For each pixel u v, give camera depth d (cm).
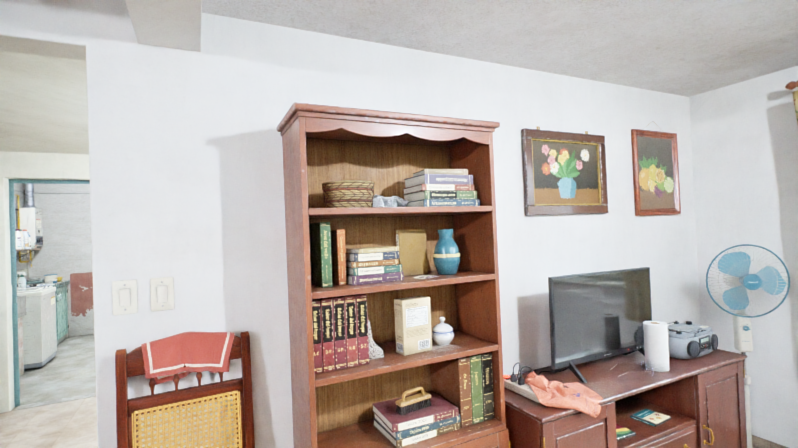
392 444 156.7
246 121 161.9
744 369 241.9
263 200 163.8
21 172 375.4
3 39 133.9
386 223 184.3
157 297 146.2
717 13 173.1
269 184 165.0
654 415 211.2
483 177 177.4
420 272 180.0
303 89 172.1
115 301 141.1
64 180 396.9
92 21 141.3
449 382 174.6
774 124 248.1
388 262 160.0
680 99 285.9
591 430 172.9
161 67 149.8
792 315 243.3
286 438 164.8
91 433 317.5
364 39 183.5
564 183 233.7
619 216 254.8
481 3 157.9
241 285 159.3
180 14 129.0
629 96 262.5
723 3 165.3
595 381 195.0
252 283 161.0
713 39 198.2
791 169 241.7
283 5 153.7
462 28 177.1
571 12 167.4
